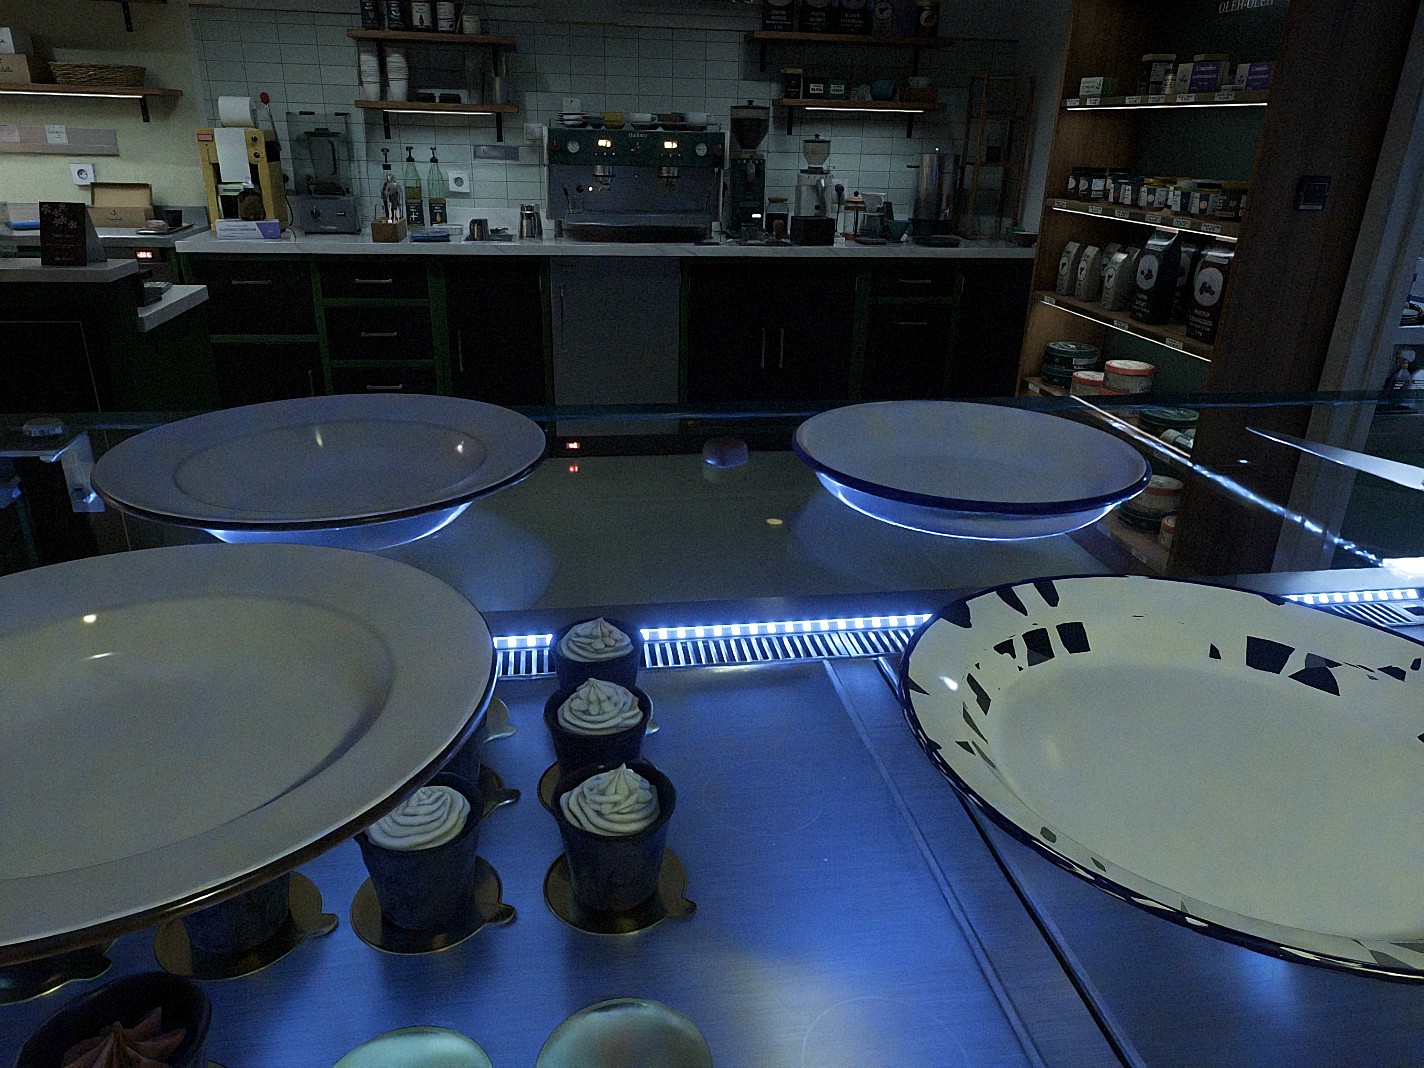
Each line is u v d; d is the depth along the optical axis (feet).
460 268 13.204
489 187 14.761
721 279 13.808
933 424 2.373
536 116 14.502
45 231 7.338
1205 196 9.543
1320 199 8.732
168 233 13.100
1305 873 1.034
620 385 14.151
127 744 1.159
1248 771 1.198
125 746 1.155
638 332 13.908
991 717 1.281
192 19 13.392
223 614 1.329
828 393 14.690
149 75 13.562
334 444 2.097
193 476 1.842
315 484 1.990
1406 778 1.194
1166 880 1.019
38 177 13.808
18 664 1.219
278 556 1.401
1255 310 9.088
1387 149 8.594
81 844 1.000
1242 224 8.816
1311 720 1.307
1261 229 8.801
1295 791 1.164
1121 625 1.463
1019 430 2.317
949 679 1.271
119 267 7.481
